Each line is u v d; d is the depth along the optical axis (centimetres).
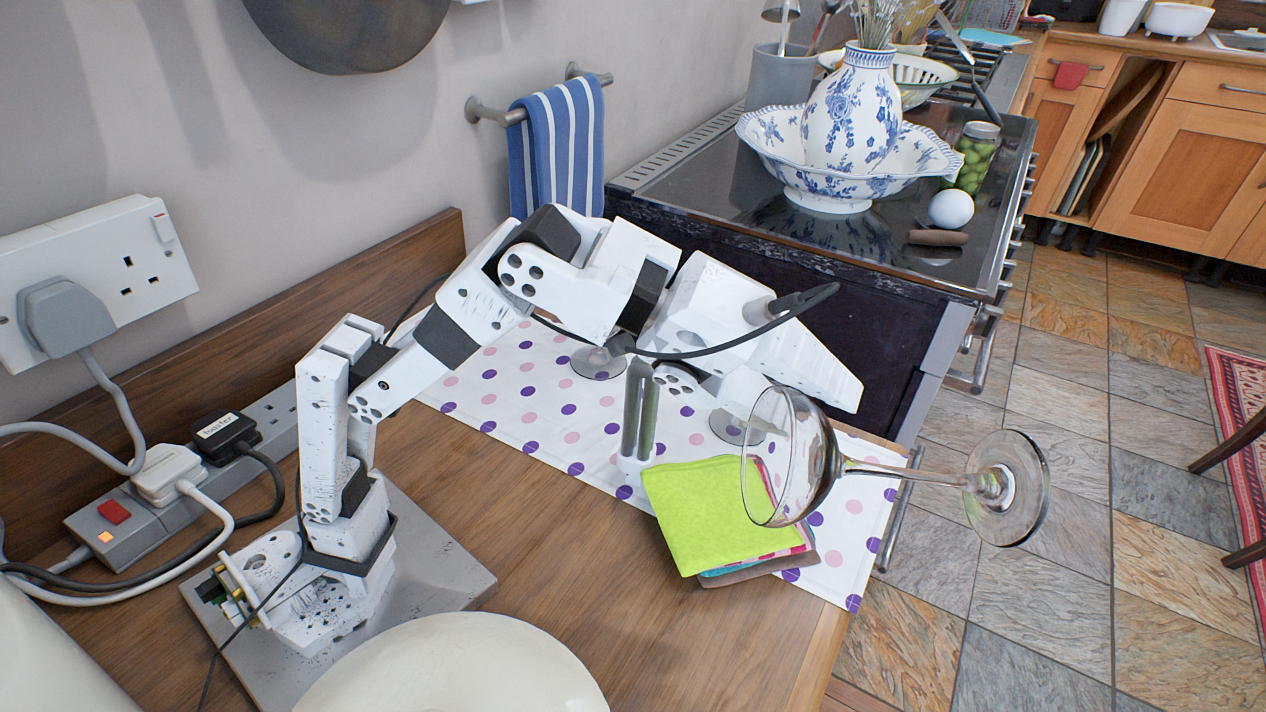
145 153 53.0
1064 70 267.1
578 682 37.5
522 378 76.0
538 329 83.9
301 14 52.6
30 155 46.7
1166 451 204.5
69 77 47.0
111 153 51.0
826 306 105.2
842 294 102.6
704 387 32.7
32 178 47.3
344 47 57.4
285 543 46.2
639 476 61.5
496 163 91.7
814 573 56.7
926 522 178.4
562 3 91.7
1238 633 155.5
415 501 61.3
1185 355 246.6
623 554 57.6
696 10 127.6
